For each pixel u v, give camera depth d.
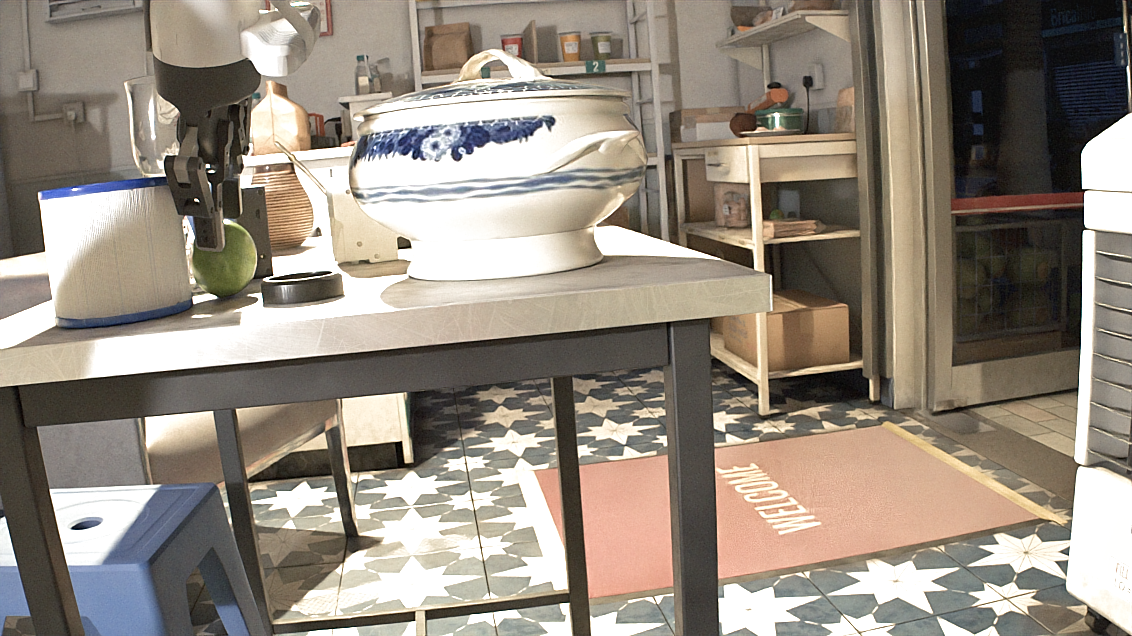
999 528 1.853
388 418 2.544
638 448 2.628
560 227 0.716
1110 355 1.340
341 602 1.778
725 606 1.664
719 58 3.848
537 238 0.717
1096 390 1.346
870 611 1.586
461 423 3.007
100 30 3.429
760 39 3.273
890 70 2.606
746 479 2.299
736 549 1.896
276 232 1.157
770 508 2.098
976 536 1.834
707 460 0.689
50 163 3.483
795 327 2.838
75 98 3.458
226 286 0.712
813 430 2.658
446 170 0.659
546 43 3.728
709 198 3.567
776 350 2.841
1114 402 1.356
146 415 0.623
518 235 0.709
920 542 1.833
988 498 2.015
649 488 2.293
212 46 0.572
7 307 1.416
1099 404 1.346
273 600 1.794
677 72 3.831
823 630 1.540
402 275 0.785
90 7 3.282
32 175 3.478
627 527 2.060
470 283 0.699
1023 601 1.542
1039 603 1.525
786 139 2.674
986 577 1.653
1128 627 1.260
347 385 0.643
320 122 2.737
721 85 3.869
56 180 3.496
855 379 3.038
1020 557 1.714
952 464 2.263
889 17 2.579
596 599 1.729
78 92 3.456
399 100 0.683
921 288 2.684
